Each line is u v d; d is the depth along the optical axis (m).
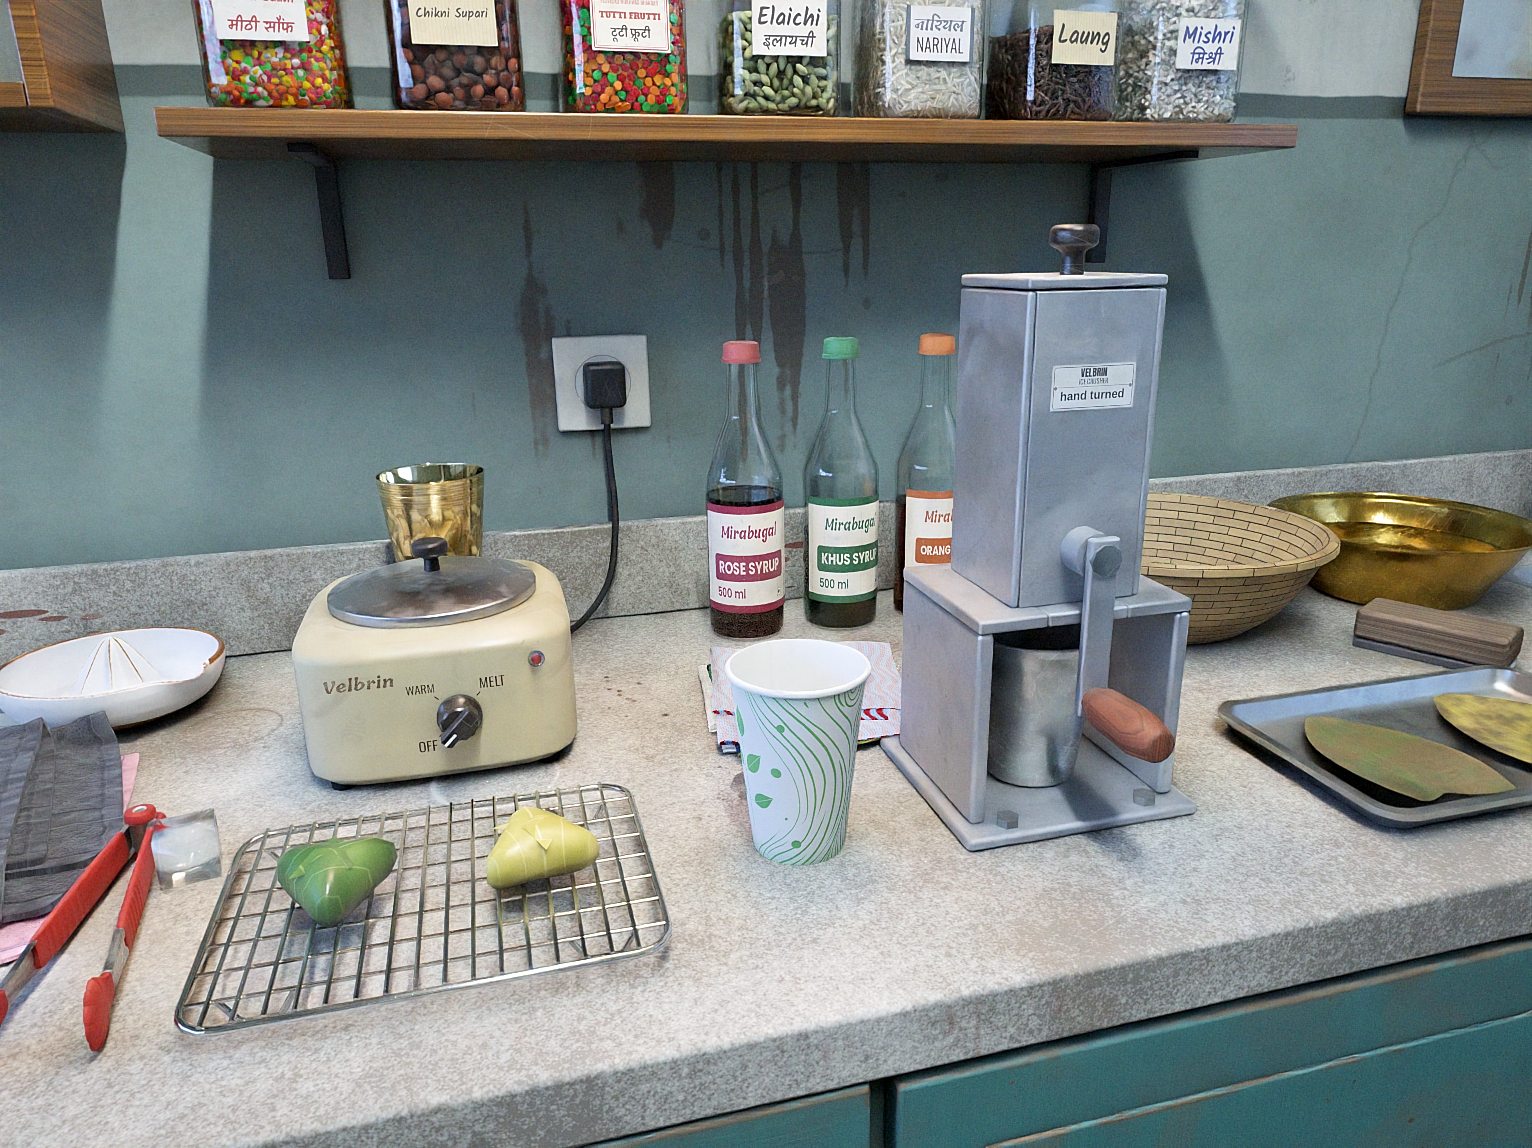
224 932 0.533
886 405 1.030
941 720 0.630
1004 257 1.019
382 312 0.888
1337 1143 0.578
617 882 0.545
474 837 0.583
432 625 0.661
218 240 0.841
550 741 0.690
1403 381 1.185
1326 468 1.148
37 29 0.649
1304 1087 0.557
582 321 0.932
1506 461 1.211
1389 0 1.049
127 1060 0.449
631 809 0.614
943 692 0.623
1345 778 0.665
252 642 0.901
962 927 0.527
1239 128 0.856
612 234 0.918
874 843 0.603
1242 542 0.992
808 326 0.987
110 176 0.810
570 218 0.906
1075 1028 0.505
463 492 0.822
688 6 0.883
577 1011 0.473
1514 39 1.071
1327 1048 0.560
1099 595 0.569
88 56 0.733
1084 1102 0.523
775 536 0.895
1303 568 0.819
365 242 0.869
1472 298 1.178
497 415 0.936
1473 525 1.044
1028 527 0.574
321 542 0.927
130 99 0.799
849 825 0.622
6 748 0.679
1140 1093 0.531
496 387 0.929
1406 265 1.142
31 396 0.837
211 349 0.862
